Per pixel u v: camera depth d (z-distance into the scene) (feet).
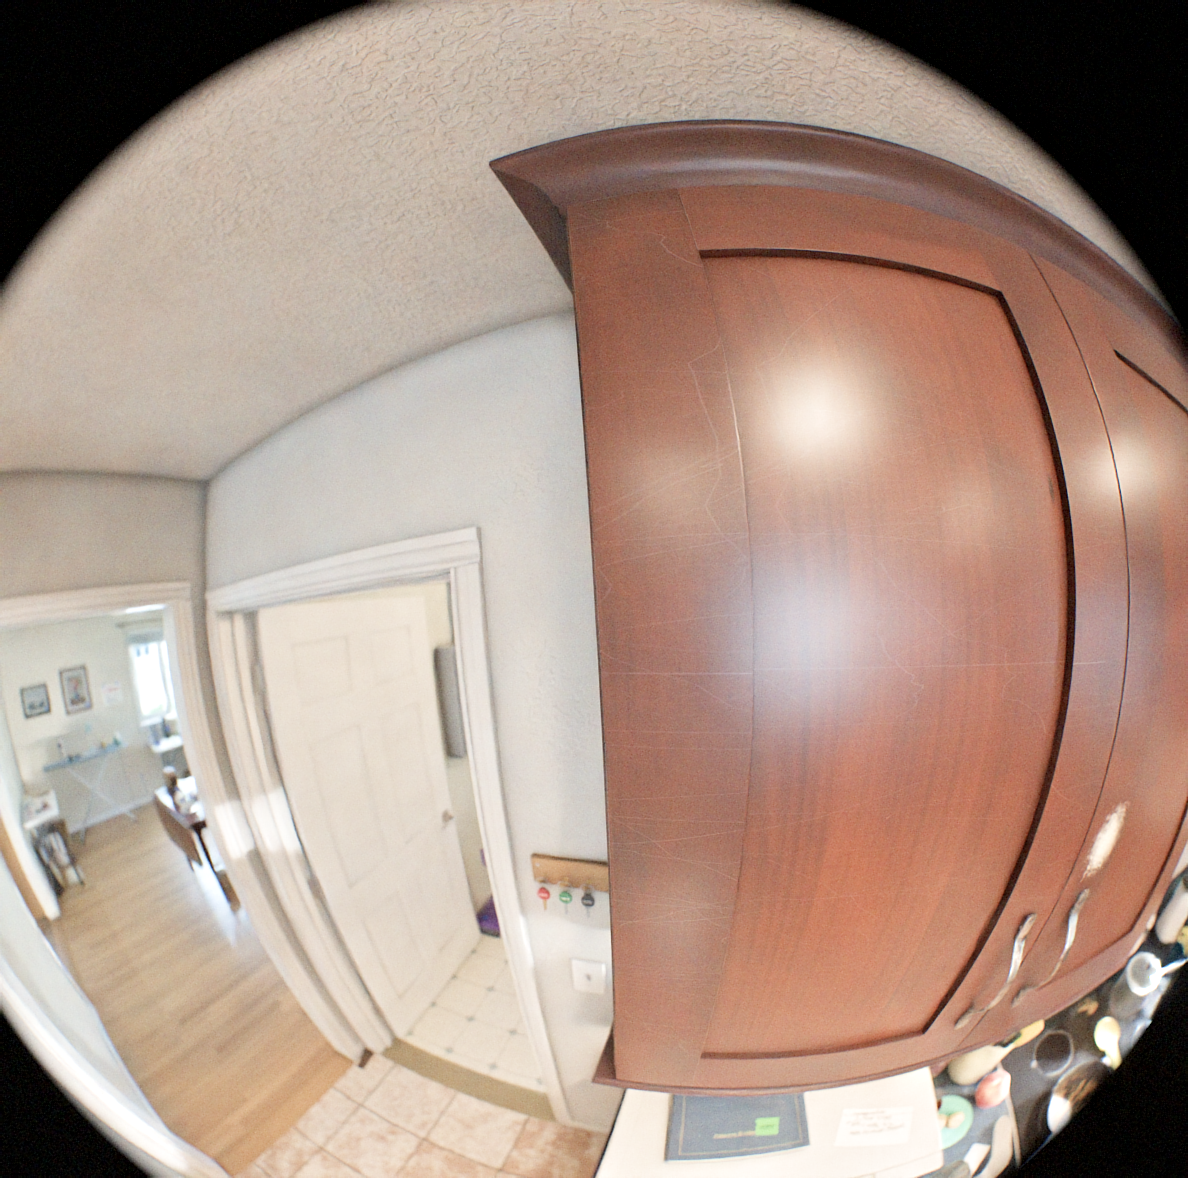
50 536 1.300
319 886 3.746
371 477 2.220
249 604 2.768
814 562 0.721
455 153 0.630
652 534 0.776
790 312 0.638
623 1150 0.919
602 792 2.048
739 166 0.546
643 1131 1.029
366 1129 2.293
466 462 2.023
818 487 0.696
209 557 2.963
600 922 2.176
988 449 0.544
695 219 0.616
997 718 0.616
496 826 2.211
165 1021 2.449
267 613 3.443
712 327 0.670
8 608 0.923
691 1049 0.926
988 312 0.441
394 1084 3.251
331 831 4.058
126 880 5.522
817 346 0.638
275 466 2.508
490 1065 3.899
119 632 9.470
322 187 0.599
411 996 4.645
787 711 0.774
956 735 0.657
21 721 4.648
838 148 0.368
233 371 1.516
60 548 1.426
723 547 0.740
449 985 5.531
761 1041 0.885
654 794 0.845
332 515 2.352
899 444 0.623
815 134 0.351
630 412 0.751
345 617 4.515
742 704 0.768
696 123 0.439
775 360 0.673
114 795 8.452
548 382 1.836
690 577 0.767
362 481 2.245
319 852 3.794
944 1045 0.630
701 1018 0.896
